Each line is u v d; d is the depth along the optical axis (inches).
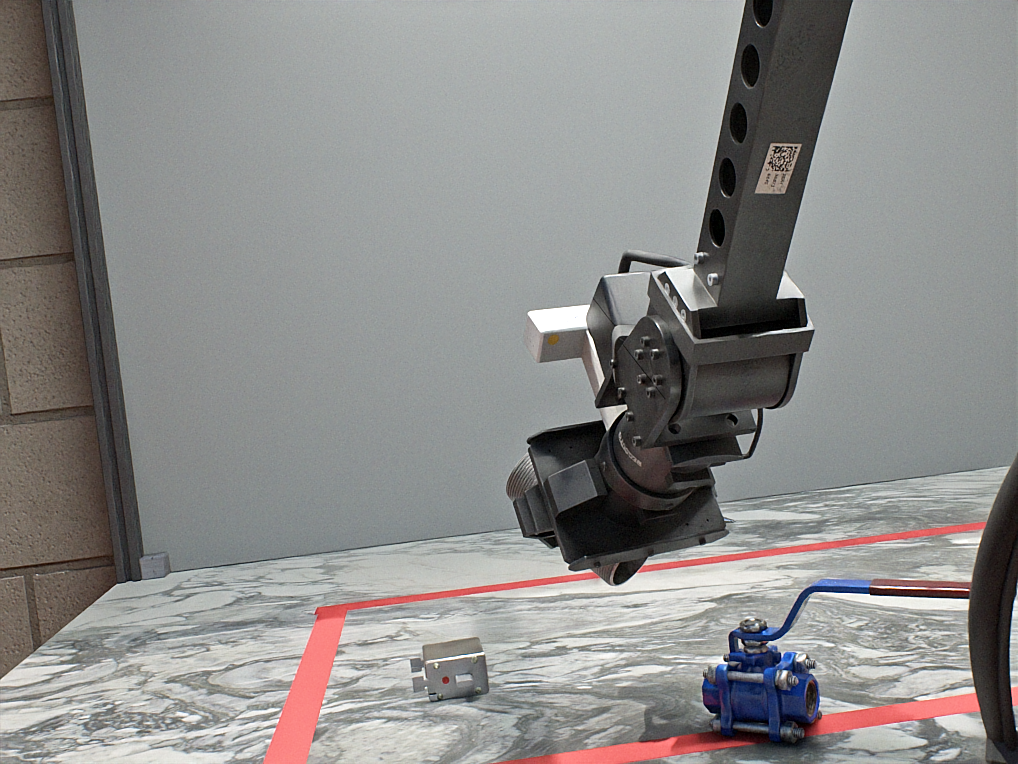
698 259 22.21
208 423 57.09
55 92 54.68
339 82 56.86
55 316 59.47
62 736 33.92
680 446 24.89
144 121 56.21
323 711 33.51
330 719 32.74
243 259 56.87
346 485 57.76
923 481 58.85
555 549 52.42
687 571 45.43
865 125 59.02
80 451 59.85
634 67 57.97
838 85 58.82
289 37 56.57
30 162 59.03
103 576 60.26
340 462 57.68
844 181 59.07
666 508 27.09
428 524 58.17
